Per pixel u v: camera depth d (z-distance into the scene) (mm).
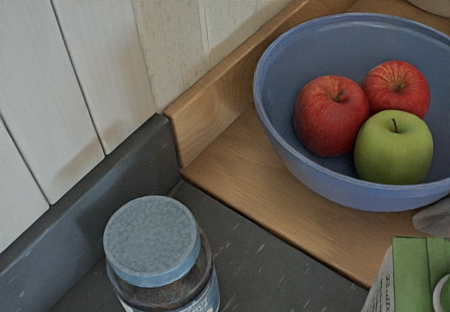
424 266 226
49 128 360
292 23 579
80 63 356
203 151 548
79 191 410
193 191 514
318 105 463
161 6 413
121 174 436
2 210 355
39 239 384
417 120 443
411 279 222
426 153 431
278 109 519
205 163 537
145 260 328
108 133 419
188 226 343
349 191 400
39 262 395
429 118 523
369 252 454
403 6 705
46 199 397
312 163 398
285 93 532
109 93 397
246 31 542
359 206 423
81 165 408
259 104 444
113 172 425
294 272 448
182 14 441
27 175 362
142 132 448
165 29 432
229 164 534
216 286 394
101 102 394
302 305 426
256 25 554
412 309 212
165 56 450
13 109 324
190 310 361
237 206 499
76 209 406
